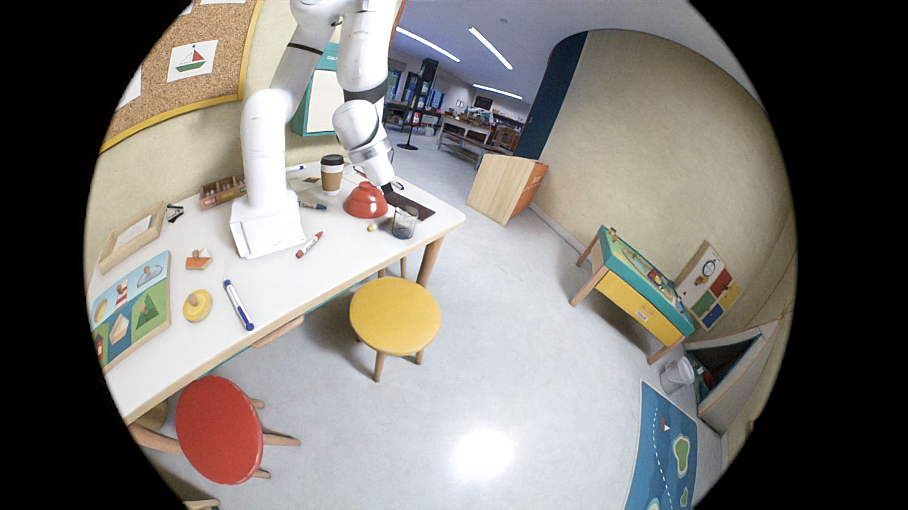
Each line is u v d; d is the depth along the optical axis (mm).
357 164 322
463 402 677
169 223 236
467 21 2224
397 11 453
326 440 438
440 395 681
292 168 574
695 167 841
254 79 317
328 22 162
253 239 276
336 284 317
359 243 407
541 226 2292
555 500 354
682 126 804
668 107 843
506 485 426
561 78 1926
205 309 178
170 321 131
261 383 482
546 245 1929
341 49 186
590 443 557
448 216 600
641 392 789
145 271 120
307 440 412
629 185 1470
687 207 1024
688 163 891
